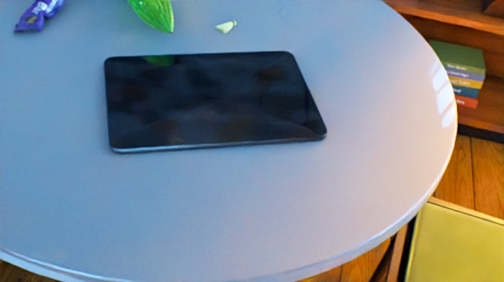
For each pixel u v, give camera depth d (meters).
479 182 1.817
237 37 0.873
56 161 0.656
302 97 0.772
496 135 1.946
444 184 1.794
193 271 0.571
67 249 0.574
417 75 0.852
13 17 0.852
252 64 0.814
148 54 0.820
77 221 0.600
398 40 0.915
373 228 0.634
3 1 0.881
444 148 0.741
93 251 0.576
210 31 0.878
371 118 0.769
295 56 0.853
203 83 0.772
